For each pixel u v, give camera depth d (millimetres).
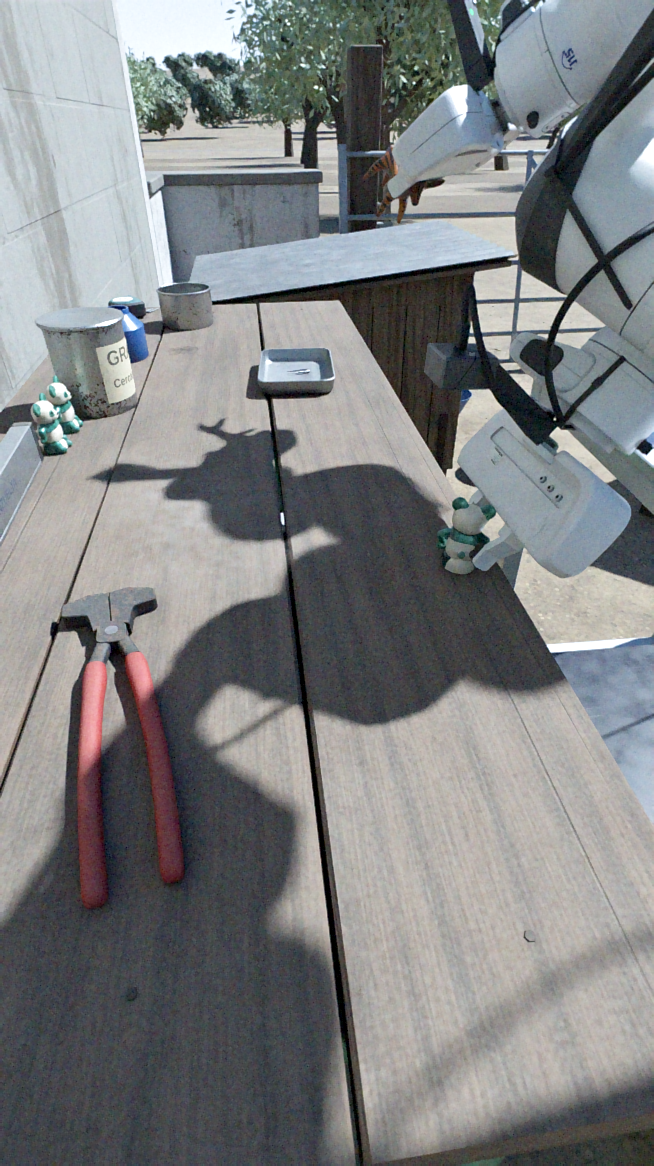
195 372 1014
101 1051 268
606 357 447
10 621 503
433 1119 249
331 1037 272
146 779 380
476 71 591
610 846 343
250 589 536
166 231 3101
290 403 898
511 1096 255
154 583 544
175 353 1101
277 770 385
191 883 328
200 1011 280
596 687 1110
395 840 347
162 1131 247
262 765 388
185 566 565
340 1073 262
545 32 527
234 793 372
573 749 397
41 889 326
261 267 2199
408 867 334
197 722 417
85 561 573
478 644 478
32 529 619
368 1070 262
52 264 1248
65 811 363
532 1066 263
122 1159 240
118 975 292
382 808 363
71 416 805
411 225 2575
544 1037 272
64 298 1310
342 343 1146
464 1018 278
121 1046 270
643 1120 260
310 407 885
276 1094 256
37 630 494
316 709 425
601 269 357
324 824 357
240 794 371
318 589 536
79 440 795
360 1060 265
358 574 554
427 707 426
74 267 1406
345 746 400
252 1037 272
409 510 645
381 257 2092
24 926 311
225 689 441
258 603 521
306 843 346
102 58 1899
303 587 538
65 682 447
